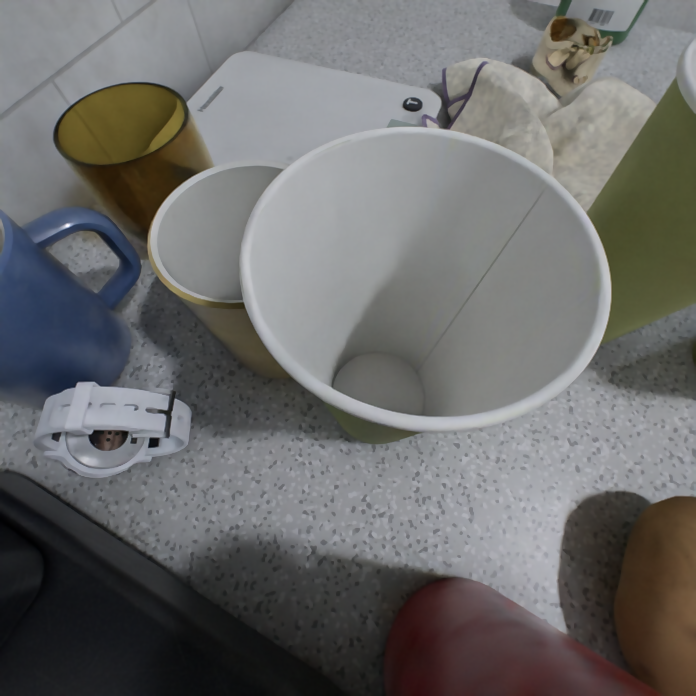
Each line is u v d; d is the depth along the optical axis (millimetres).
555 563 179
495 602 133
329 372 196
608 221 155
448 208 119
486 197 109
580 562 179
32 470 199
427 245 136
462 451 202
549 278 99
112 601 140
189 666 132
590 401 213
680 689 129
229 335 158
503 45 376
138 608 139
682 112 115
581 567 178
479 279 130
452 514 188
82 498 193
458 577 176
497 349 125
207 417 211
